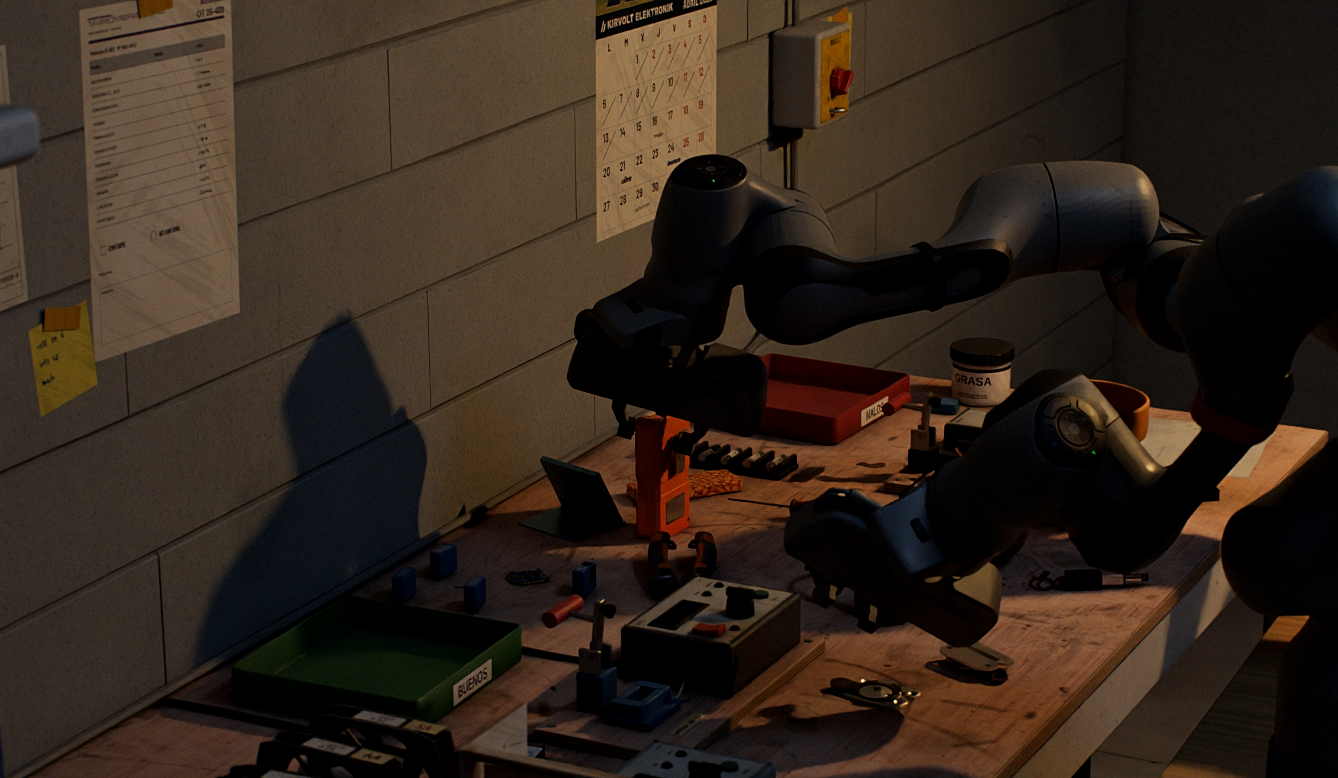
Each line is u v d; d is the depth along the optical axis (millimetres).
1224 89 4771
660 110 3326
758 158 3586
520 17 3016
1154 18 4793
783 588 2841
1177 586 2843
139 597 2551
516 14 3008
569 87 3131
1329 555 2367
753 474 3172
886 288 2751
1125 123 4864
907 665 2650
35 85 2334
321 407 2771
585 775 2052
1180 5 4767
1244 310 2262
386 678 2617
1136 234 2827
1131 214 2818
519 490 3109
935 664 2652
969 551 2422
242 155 2603
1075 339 4792
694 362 2886
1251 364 2295
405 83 2832
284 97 2650
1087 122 4700
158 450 2546
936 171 4130
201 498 2614
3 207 2315
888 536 2405
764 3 3545
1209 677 4653
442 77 2893
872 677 2623
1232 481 3149
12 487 2373
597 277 3244
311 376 2749
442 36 2883
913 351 4140
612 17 3192
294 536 2759
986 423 2447
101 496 2481
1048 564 2903
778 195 2804
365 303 2818
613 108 3222
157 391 2534
